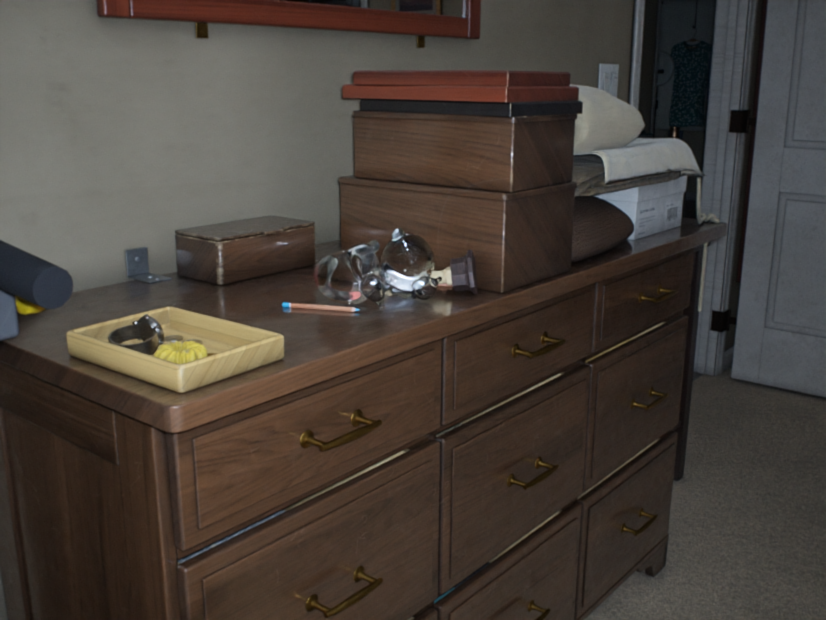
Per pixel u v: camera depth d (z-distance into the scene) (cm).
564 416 163.5
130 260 140.1
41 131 125.2
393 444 124.3
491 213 129.7
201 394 89.2
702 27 857.2
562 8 228.8
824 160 325.3
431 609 141.2
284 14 153.5
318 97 166.5
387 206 142.3
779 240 342.3
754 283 350.9
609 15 249.0
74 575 114.3
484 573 151.7
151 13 133.1
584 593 184.8
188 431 95.1
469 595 148.1
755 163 341.2
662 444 206.5
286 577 110.9
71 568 114.4
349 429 115.7
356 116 142.8
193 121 145.4
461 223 133.6
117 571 106.4
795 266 339.9
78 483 108.3
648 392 193.3
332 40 166.8
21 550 123.6
